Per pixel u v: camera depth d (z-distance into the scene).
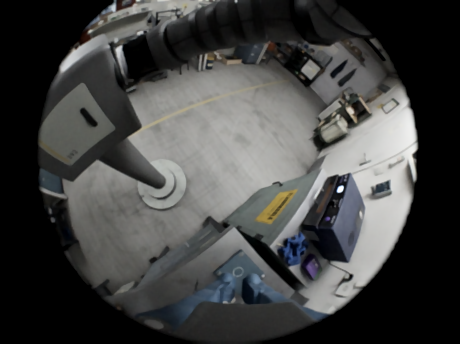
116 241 0.804
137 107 1.441
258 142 1.746
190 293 0.293
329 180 0.563
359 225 0.352
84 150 0.188
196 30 0.132
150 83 1.665
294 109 2.415
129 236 0.881
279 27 0.109
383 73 1.127
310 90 3.309
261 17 0.099
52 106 0.059
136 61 0.175
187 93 1.763
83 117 0.143
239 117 1.835
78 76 0.084
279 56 3.363
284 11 0.088
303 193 0.586
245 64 2.670
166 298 0.254
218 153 1.510
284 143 1.894
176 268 0.340
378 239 0.235
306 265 0.360
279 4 0.081
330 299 0.184
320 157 1.924
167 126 1.461
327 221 0.361
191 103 1.703
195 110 1.671
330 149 1.826
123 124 0.254
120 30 0.804
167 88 1.706
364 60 1.397
